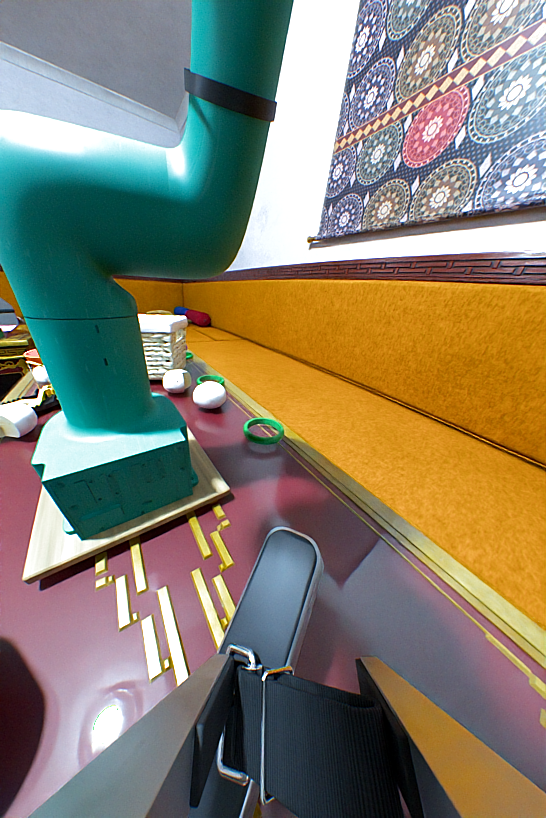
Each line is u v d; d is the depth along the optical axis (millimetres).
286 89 1093
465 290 645
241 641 79
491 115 547
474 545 365
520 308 554
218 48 81
